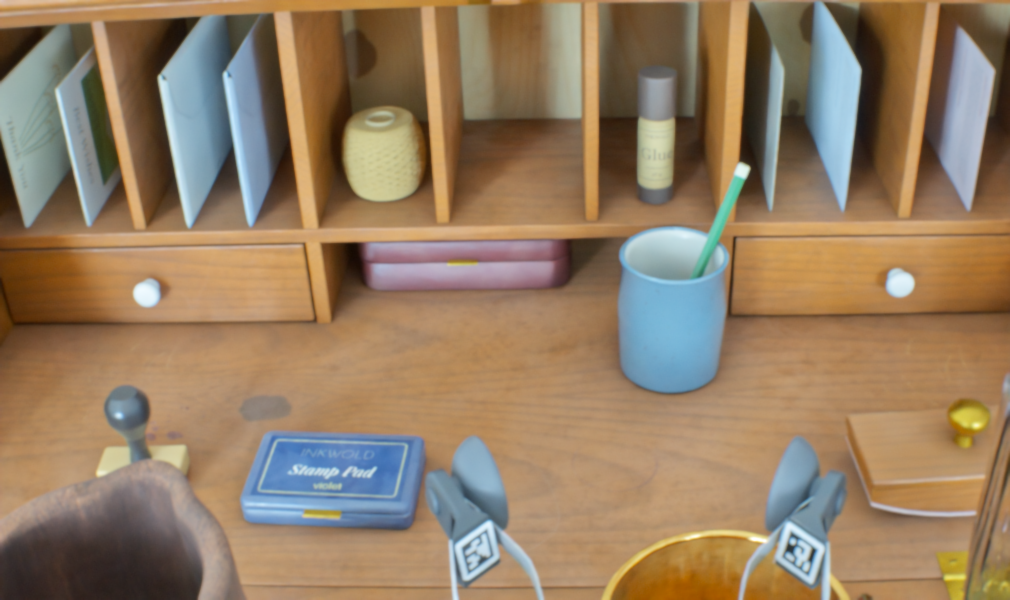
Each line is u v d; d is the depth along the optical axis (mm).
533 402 775
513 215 821
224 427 763
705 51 858
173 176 885
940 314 840
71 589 468
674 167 873
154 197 843
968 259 812
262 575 653
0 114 791
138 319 862
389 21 911
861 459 674
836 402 762
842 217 804
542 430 751
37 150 852
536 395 781
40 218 846
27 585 449
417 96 944
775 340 822
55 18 695
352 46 923
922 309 836
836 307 837
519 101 944
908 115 769
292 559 663
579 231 809
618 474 714
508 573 649
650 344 756
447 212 810
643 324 751
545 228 809
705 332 751
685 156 887
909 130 768
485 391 786
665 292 734
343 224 819
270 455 712
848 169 792
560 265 878
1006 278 820
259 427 762
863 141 892
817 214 809
